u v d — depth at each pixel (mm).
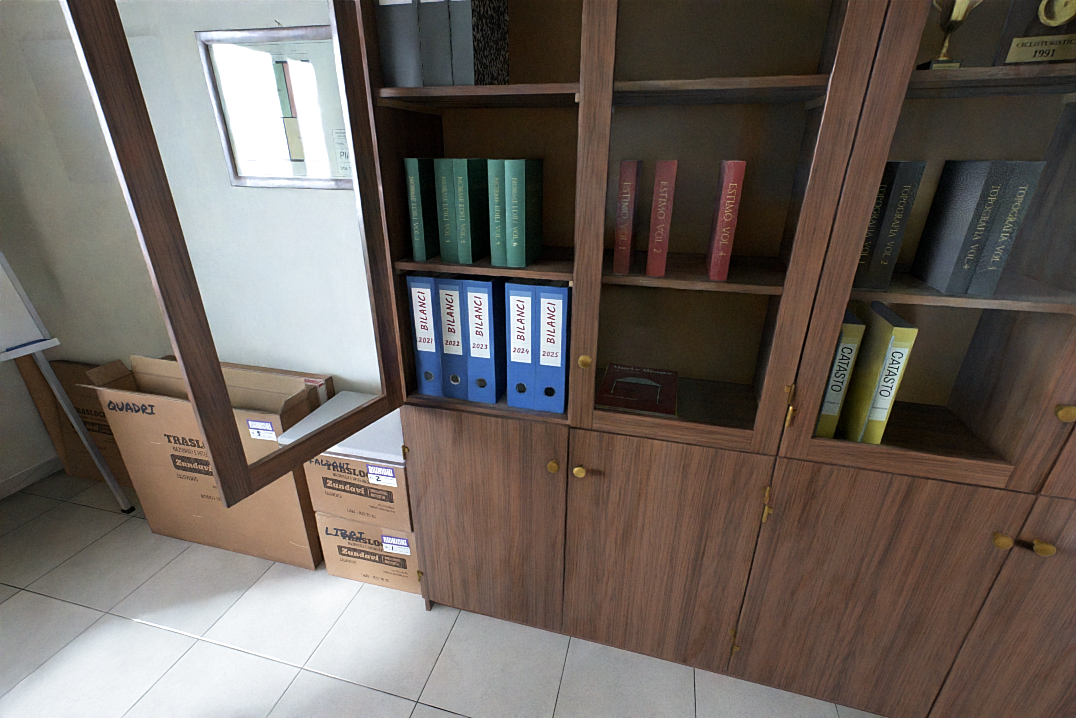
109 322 2156
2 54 1767
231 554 1984
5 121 1878
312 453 1128
